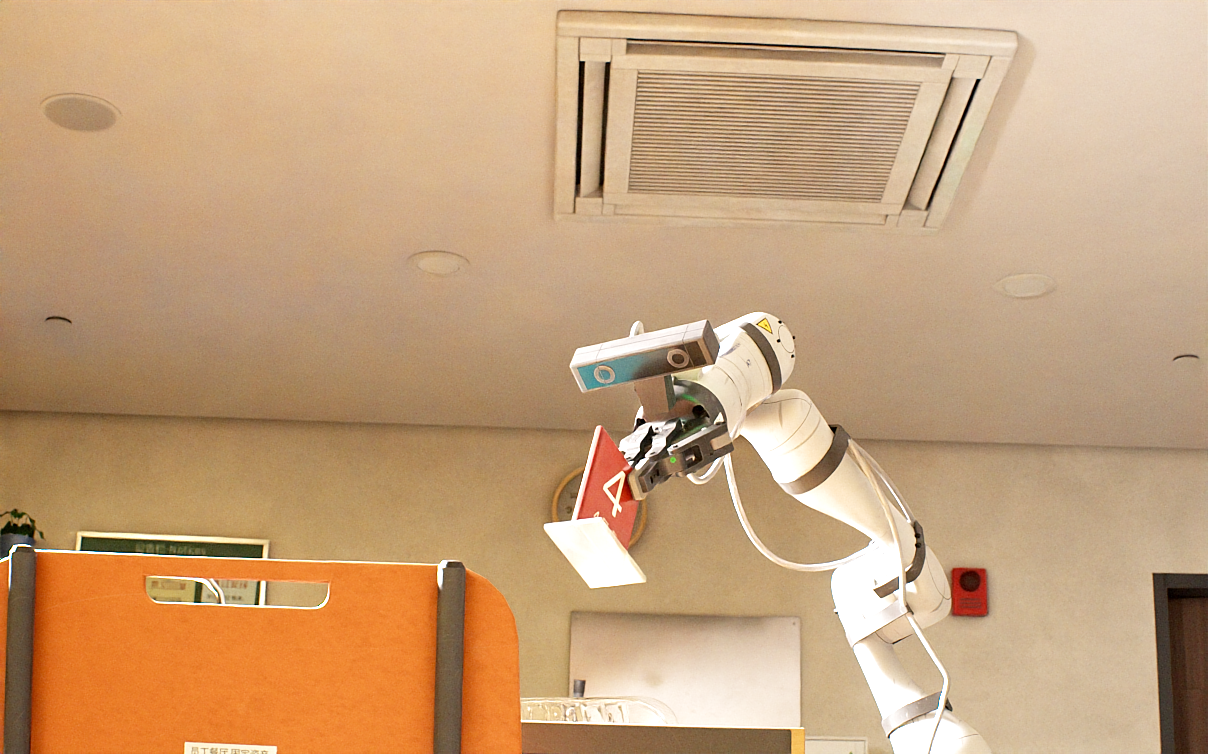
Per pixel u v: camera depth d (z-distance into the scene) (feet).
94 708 4.115
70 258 17.236
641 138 14.716
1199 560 20.974
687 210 15.880
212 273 17.508
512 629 4.143
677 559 20.793
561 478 21.046
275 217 16.389
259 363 19.595
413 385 20.088
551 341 18.881
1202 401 20.008
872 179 15.254
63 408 20.996
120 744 4.106
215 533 20.708
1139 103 14.180
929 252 16.765
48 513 20.709
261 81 14.204
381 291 17.827
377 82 14.206
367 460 21.037
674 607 20.619
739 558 20.819
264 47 13.740
